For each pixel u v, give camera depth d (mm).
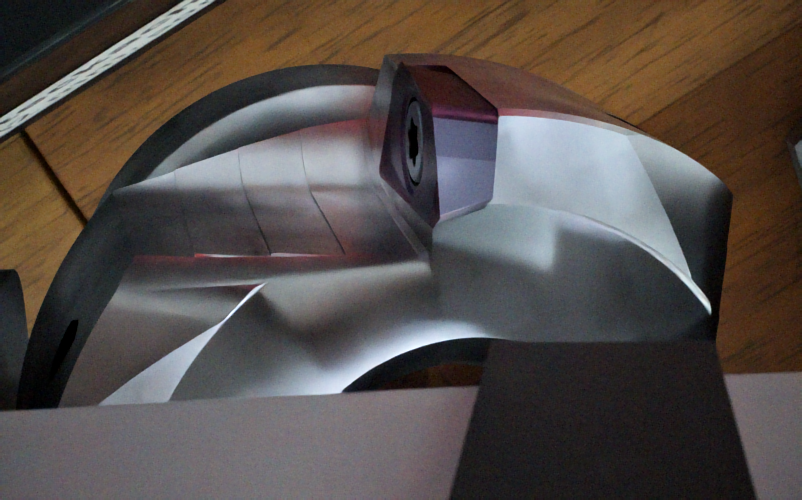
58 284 118
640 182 110
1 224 409
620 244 113
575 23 385
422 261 110
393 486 51
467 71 117
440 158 104
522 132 106
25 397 117
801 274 392
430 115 106
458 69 118
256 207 119
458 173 105
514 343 62
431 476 52
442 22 388
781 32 381
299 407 59
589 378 57
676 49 384
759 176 389
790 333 396
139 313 105
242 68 395
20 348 129
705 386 56
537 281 112
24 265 411
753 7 381
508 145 107
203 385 108
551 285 113
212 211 117
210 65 396
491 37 388
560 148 108
